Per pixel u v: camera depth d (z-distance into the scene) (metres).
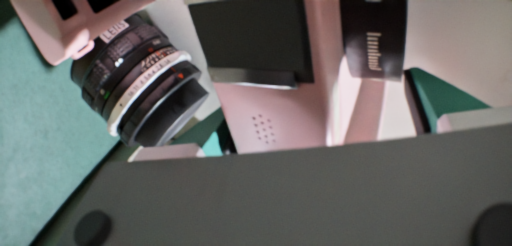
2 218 0.405
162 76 0.126
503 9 0.075
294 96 0.053
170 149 0.066
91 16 0.086
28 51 0.412
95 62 0.119
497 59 0.087
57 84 0.489
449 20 0.089
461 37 0.090
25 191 0.454
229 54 0.051
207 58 0.054
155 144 0.132
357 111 0.084
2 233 0.405
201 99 0.141
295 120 0.057
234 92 0.059
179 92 0.133
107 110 0.126
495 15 0.078
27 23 0.081
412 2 0.092
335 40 0.051
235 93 0.059
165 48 0.135
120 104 0.122
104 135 0.636
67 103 0.521
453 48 0.095
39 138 0.472
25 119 0.436
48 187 0.507
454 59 0.097
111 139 0.660
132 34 0.126
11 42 0.376
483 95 0.100
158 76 0.125
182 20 0.146
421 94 0.062
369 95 0.092
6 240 0.414
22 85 0.417
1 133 0.392
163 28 0.156
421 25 0.096
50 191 0.513
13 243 0.429
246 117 0.063
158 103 0.123
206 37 0.051
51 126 0.495
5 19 0.353
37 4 0.070
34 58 0.427
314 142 0.059
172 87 0.126
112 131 0.133
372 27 0.051
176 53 0.136
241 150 0.072
